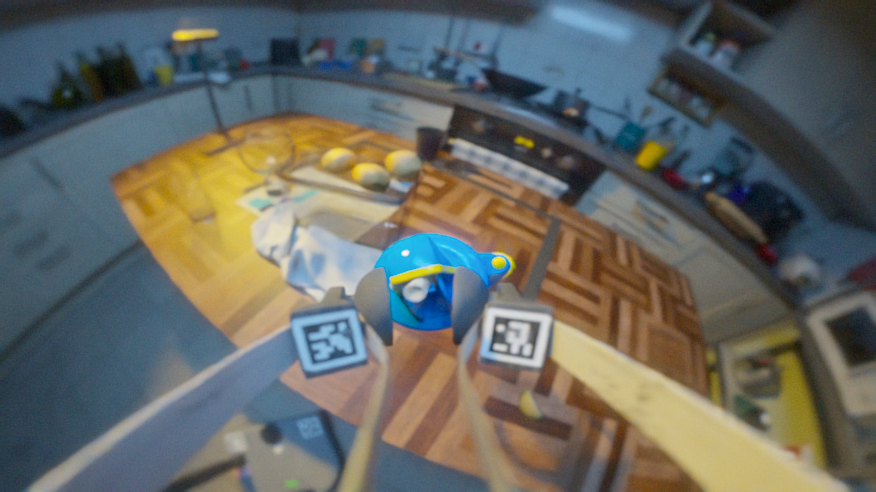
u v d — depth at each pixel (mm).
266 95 953
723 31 310
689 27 325
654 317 443
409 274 103
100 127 370
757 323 678
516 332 64
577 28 632
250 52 941
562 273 464
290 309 297
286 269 309
